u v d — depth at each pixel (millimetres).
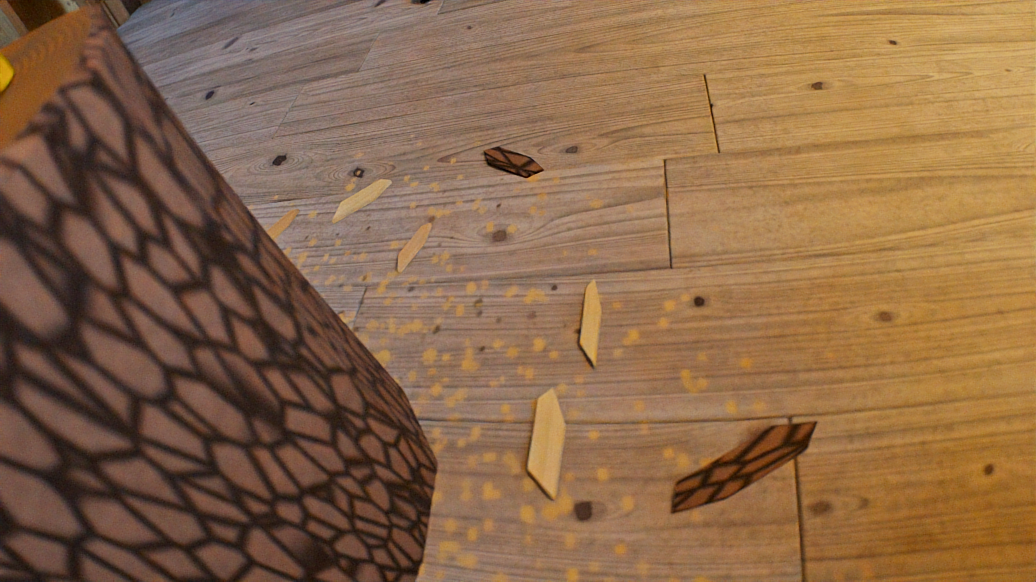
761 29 796
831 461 401
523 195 708
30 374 187
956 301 445
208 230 289
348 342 457
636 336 533
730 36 805
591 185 685
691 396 479
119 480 219
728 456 429
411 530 435
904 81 642
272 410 314
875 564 339
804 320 490
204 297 279
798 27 775
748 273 541
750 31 800
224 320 290
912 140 579
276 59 1225
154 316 247
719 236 581
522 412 518
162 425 242
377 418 419
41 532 183
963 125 568
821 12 784
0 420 174
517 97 852
